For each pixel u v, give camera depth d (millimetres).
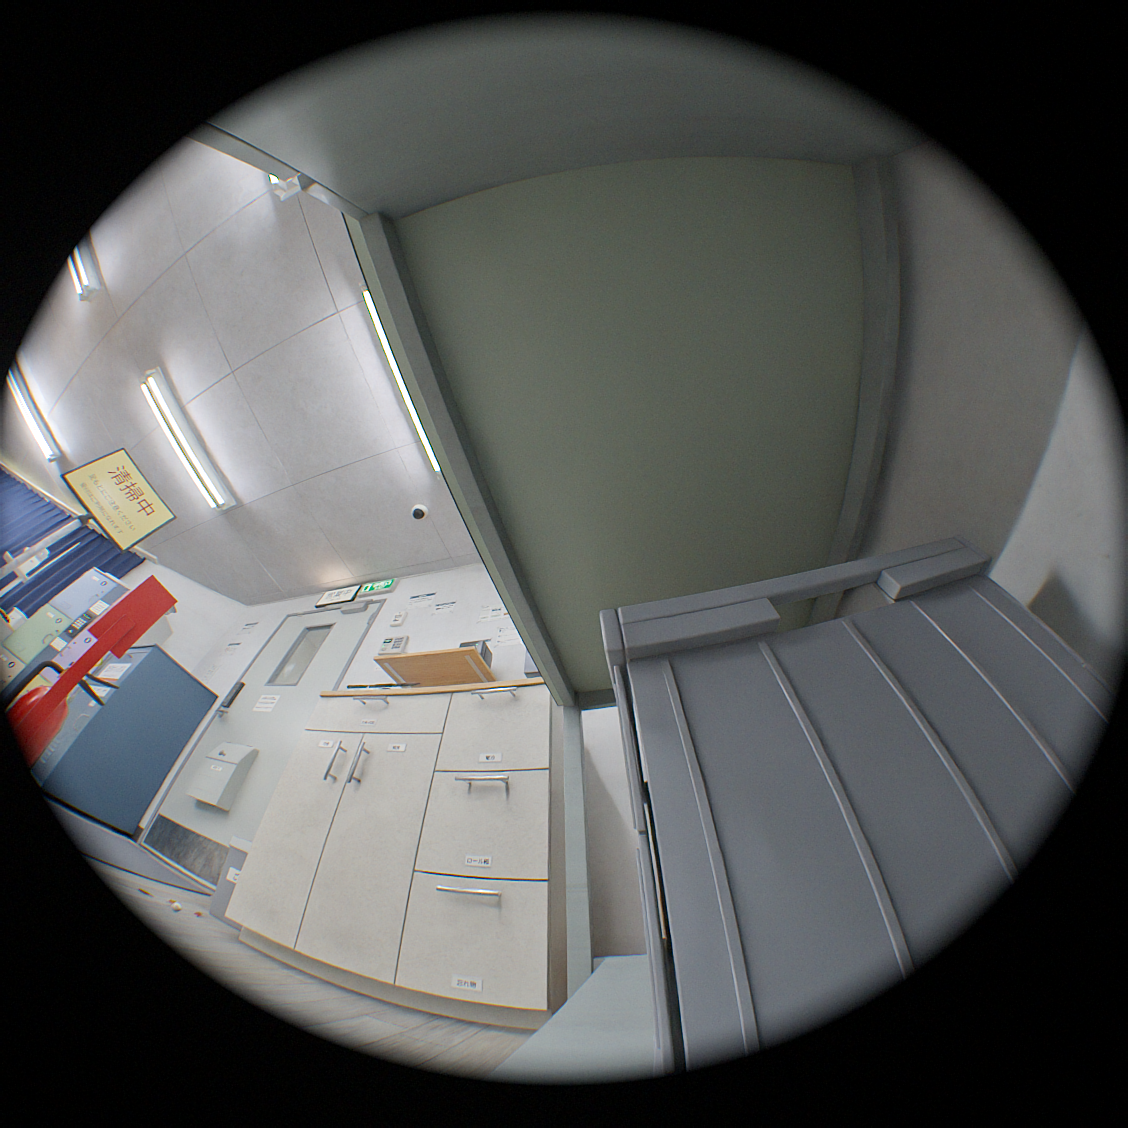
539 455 474
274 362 1632
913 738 133
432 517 2338
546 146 203
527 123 164
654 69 106
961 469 311
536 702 948
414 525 2374
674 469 486
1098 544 140
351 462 2070
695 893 109
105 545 2228
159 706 1362
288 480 2121
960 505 325
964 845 76
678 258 318
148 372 1432
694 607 251
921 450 374
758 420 438
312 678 1847
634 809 155
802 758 151
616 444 465
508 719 915
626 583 617
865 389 386
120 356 1376
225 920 465
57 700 322
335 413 1867
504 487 502
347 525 2362
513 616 665
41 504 1855
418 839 639
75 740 797
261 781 1227
